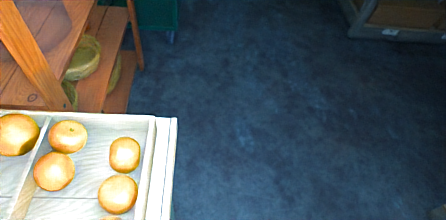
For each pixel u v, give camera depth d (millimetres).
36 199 432
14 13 521
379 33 2260
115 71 1618
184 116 1628
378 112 1811
